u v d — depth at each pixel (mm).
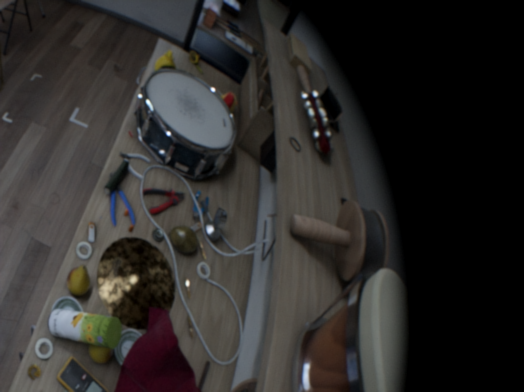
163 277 973
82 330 793
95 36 2629
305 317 364
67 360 885
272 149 884
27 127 2242
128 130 1135
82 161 2173
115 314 944
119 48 2590
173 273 988
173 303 962
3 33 2599
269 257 901
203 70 1300
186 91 1022
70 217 2052
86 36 2621
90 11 2785
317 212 417
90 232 999
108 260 982
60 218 2046
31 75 2412
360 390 203
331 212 422
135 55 2573
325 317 366
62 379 865
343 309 268
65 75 2425
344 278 357
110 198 1047
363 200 429
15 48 2523
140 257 982
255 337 857
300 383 323
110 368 907
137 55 2576
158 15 2517
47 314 940
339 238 344
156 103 987
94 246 999
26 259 1967
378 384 179
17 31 2612
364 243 293
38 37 2585
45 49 2529
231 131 984
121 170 1036
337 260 385
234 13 1315
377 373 182
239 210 1071
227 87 1281
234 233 1042
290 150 450
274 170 992
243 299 978
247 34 1265
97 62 2500
